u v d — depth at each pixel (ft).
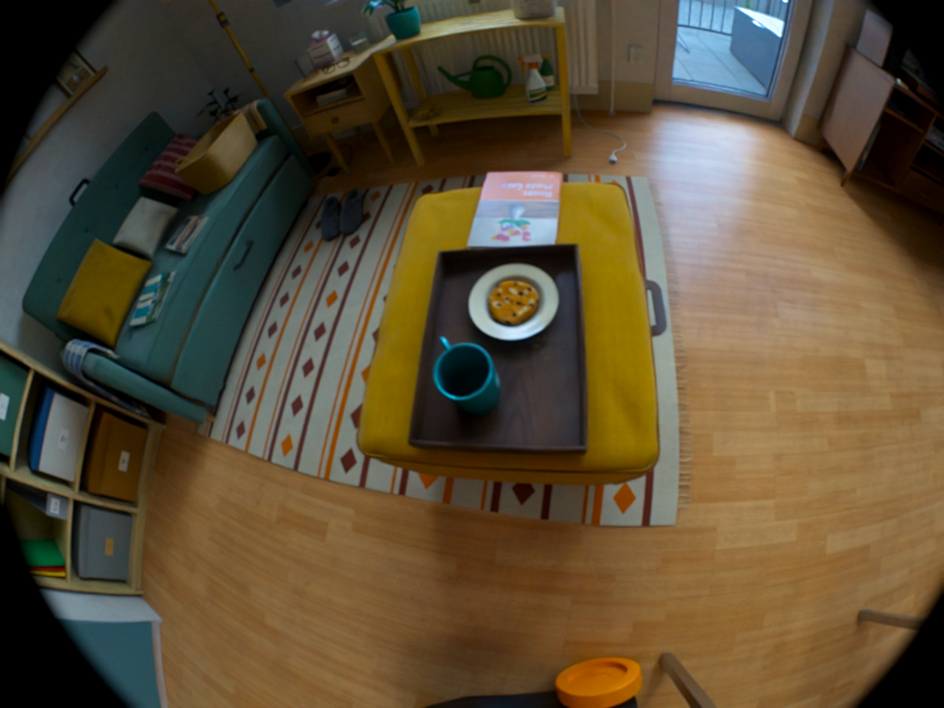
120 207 3.138
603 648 2.155
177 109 3.998
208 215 3.418
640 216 3.911
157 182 3.448
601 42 3.972
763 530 2.279
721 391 2.907
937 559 1.218
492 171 4.712
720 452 2.681
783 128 4.428
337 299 4.161
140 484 3.316
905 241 3.007
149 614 2.456
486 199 2.377
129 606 2.285
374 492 3.089
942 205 2.409
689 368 3.066
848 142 3.066
